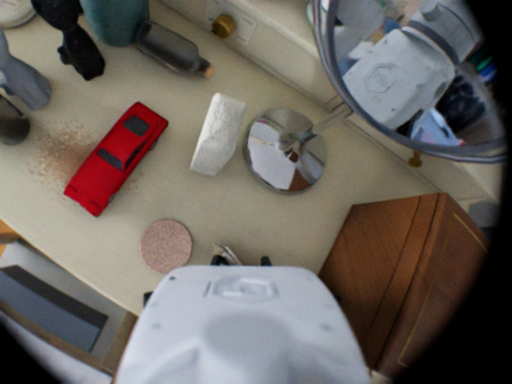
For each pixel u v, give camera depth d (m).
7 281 0.542
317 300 0.113
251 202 0.290
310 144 0.308
